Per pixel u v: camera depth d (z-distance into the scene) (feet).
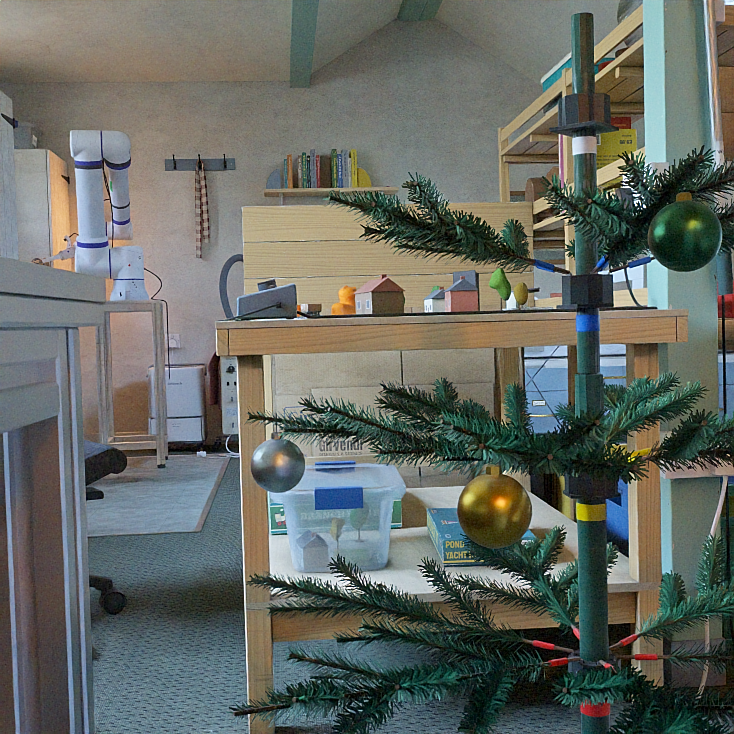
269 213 10.328
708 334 6.062
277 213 10.335
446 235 3.336
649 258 3.509
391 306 6.144
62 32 15.970
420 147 19.788
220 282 14.637
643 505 5.694
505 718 5.724
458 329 5.367
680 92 5.990
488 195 19.942
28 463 1.464
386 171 19.747
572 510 9.431
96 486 14.671
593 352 3.544
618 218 2.860
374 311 6.113
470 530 2.510
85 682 1.535
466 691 6.158
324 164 19.636
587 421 2.680
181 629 7.592
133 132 19.296
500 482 2.509
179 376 18.425
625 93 8.846
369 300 6.145
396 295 6.152
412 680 2.873
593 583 3.567
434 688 2.902
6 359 1.197
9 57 17.328
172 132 19.359
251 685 5.538
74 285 1.391
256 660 5.536
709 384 6.075
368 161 19.709
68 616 1.449
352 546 6.821
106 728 5.738
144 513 12.400
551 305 9.970
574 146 3.538
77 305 1.418
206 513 12.260
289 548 6.813
